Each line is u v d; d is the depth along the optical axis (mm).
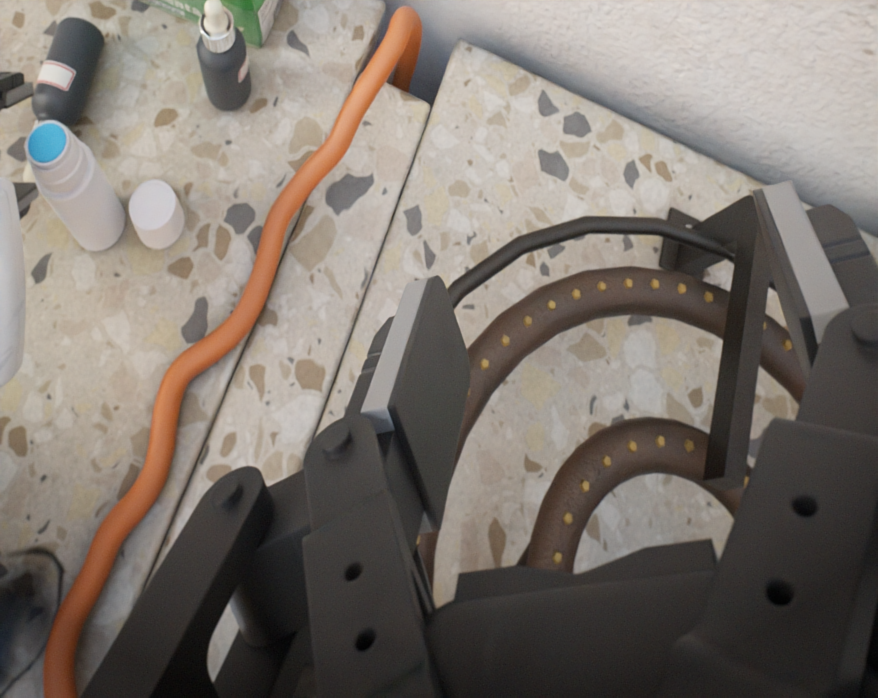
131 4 571
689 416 496
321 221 520
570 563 375
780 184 137
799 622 67
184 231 506
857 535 71
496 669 81
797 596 69
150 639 102
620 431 404
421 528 132
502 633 84
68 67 511
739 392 381
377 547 93
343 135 490
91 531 431
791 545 73
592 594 84
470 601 90
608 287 432
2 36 548
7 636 407
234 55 497
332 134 493
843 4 443
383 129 554
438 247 522
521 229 535
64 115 506
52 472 441
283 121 547
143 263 495
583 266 529
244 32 553
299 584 118
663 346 513
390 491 110
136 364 470
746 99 538
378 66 491
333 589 90
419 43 574
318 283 503
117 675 99
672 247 537
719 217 480
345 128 490
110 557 416
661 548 87
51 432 449
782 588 71
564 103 580
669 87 562
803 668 64
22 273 285
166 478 439
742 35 494
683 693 63
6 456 441
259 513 118
